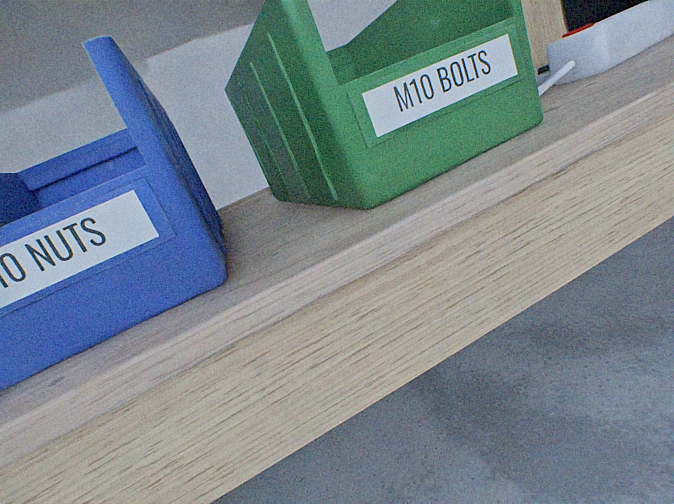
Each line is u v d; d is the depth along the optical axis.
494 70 0.240
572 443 0.319
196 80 0.675
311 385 0.197
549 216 0.227
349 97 0.212
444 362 0.473
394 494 0.340
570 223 0.233
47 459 0.164
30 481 0.164
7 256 0.177
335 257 0.181
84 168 0.376
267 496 0.393
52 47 0.604
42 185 0.369
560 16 0.755
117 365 0.161
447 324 0.217
